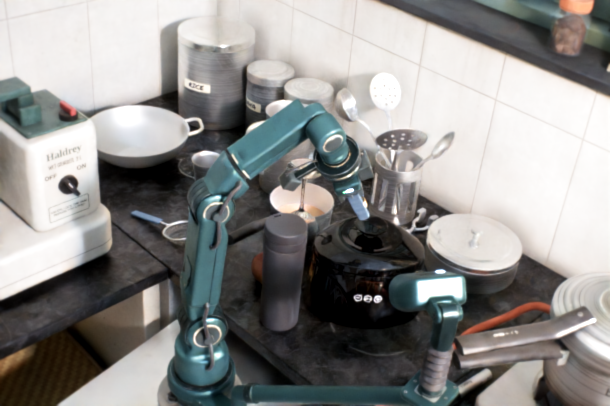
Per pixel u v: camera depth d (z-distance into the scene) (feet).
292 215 4.691
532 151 5.447
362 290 4.840
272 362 4.809
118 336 5.955
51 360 6.330
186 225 5.634
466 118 5.749
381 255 4.831
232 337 5.249
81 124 4.903
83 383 6.164
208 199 3.850
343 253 4.834
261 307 4.898
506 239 5.522
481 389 4.663
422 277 3.372
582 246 5.416
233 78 6.681
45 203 4.884
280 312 4.819
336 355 4.794
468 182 5.931
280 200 5.862
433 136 6.023
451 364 4.810
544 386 4.177
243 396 4.167
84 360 6.292
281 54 6.927
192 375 4.385
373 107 6.362
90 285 5.128
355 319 4.944
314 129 3.770
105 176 6.170
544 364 4.174
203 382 4.408
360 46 6.244
